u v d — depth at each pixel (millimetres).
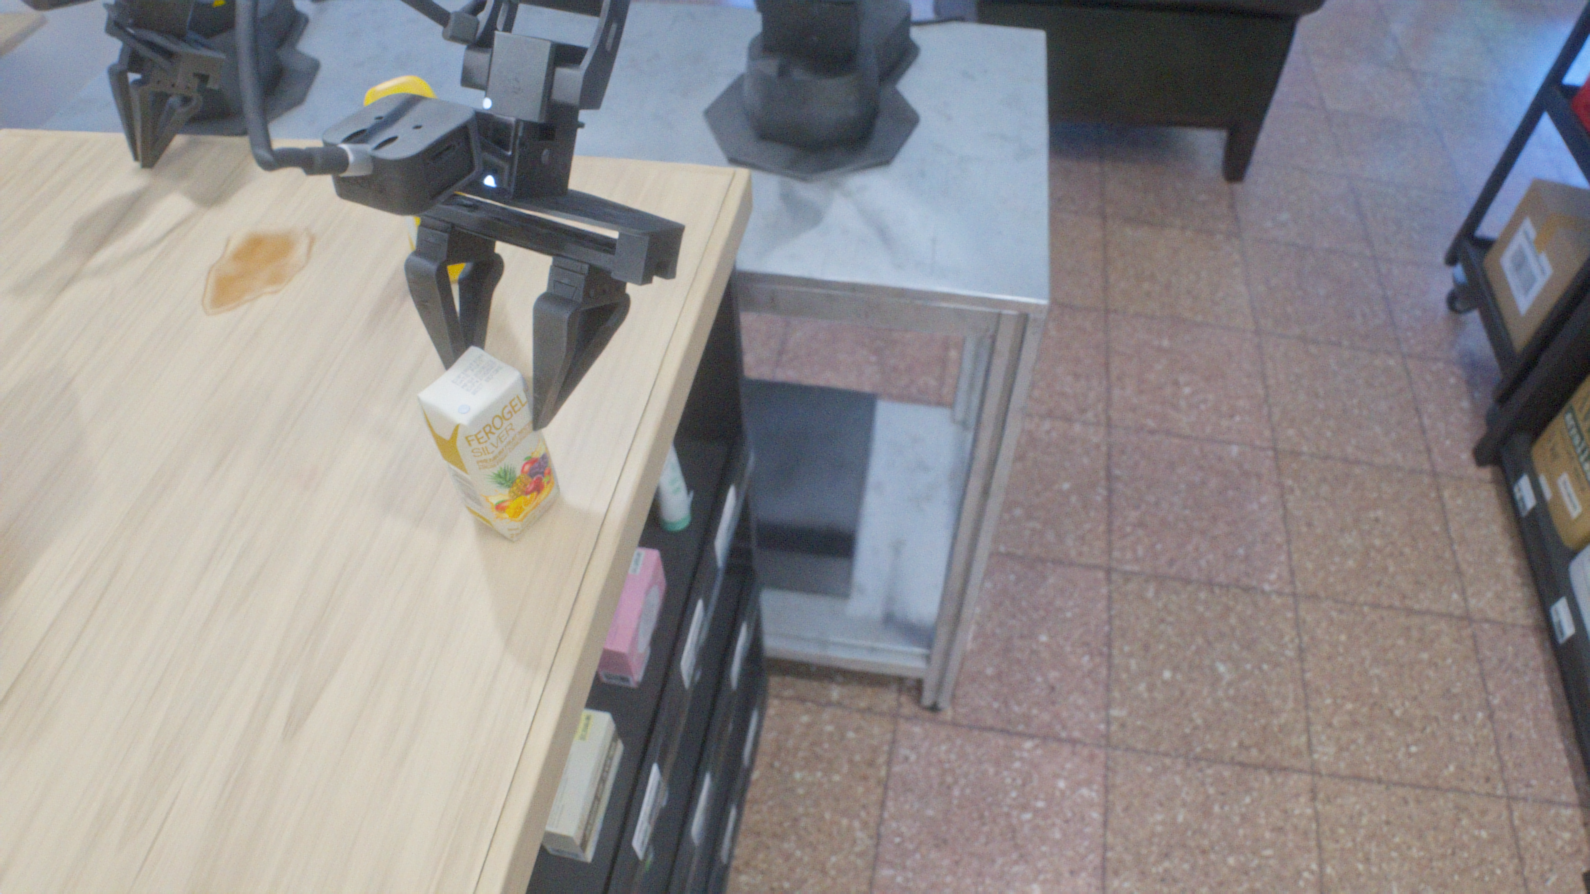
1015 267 861
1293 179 2300
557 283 439
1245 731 1445
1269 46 1998
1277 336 1962
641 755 755
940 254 872
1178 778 1403
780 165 941
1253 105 2117
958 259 867
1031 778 1410
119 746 453
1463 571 1609
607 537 529
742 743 1225
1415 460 1761
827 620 1407
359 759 452
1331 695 1476
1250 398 1858
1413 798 1368
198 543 528
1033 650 1538
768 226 897
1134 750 1432
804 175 931
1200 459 1767
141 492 551
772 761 1433
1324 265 2102
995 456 1011
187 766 448
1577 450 1497
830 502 1408
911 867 1335
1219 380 1887
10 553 524
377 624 497
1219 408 1842
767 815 1383
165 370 614
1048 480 1742
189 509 543
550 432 575
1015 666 1522
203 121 1031
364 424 581
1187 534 1667
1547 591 1500
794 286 867
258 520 538
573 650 488
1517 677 1482
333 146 331
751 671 1303
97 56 2350
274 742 456
